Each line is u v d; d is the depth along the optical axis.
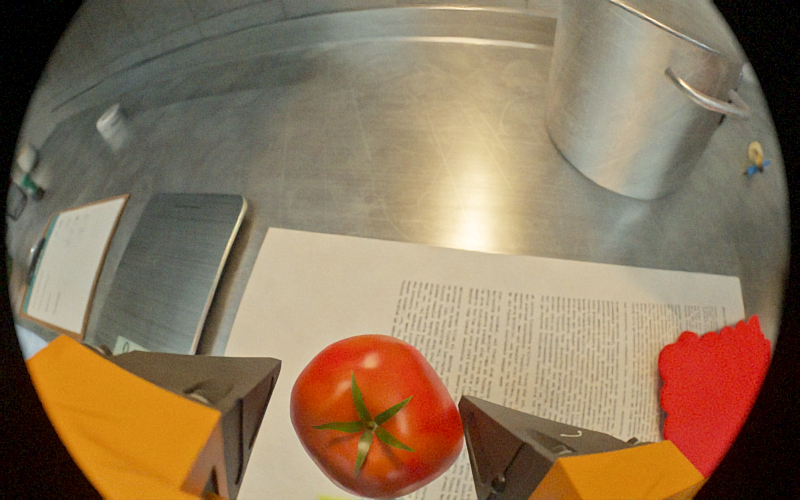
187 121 0.478
